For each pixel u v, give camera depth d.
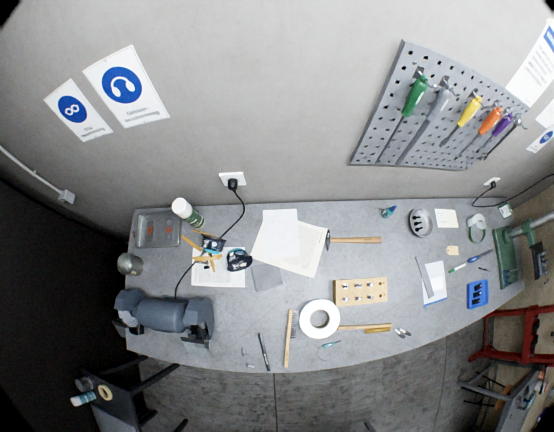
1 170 0.319
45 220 0.654
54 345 0.488
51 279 0.640
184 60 0.288
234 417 1.164
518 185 0.768
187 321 0.541
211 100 0.393
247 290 0.789
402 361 1.334
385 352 0.675
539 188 0.789
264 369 0.667
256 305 0.768
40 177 0.482
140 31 0.204
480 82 0.271
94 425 0.397
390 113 0.413
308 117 0.462
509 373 0.726
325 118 0.464
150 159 0.566
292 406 1.225
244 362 0.677
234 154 0.590
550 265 0.678
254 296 0.781
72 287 0.809
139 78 0.295
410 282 0.785
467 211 0.906
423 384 1.201
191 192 0.808
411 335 0.694
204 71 0.321
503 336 1.087
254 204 0.924
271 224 0.889
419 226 0.863
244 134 0.511
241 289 0.791
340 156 0.618
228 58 0.302
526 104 0.247
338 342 0.706
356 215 0.903
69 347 0.605
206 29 0.238
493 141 0.434
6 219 0.347
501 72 0.214
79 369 0.598
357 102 0.411
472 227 0.869
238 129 0.491
